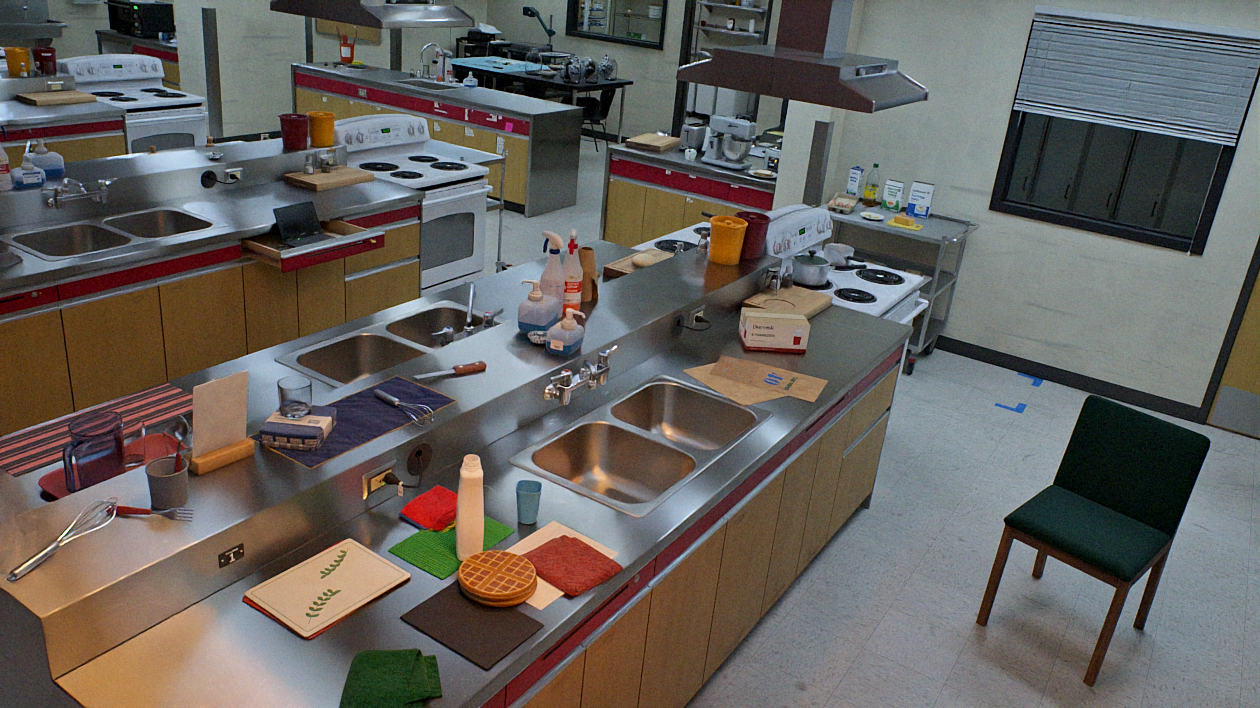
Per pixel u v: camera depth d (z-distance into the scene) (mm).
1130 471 3643
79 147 6638
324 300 5065
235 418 2302
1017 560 4175
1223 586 4131
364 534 2343
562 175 8801
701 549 2770
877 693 3320
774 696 3261
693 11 11267
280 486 2236
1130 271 5713
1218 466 5217
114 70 7380
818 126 6234
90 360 4050
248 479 2251
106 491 2148
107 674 1837
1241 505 4828
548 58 11676
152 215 4638
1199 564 4278
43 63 6958
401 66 11772
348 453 2405
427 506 2427
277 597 2081
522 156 8408
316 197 5120
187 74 9873
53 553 1928
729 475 2781
